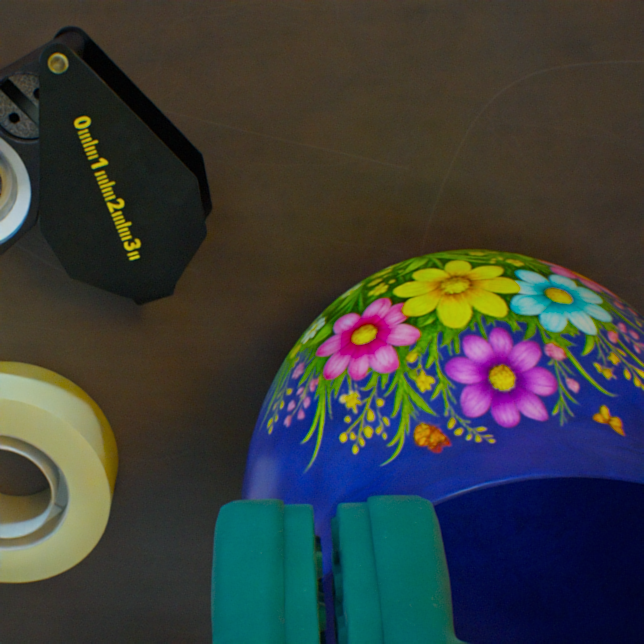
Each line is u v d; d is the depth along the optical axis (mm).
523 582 308
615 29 276
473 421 214
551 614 298
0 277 318
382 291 259
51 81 276
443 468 202
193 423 331
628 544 293
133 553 352
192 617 360
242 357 321
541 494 318
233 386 325
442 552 133
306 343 265
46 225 292
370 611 124
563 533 309
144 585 356
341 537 135
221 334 319
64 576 358
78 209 289
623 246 298
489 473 194
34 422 314
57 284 317
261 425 261
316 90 289
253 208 303
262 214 304
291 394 251
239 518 139
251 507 141
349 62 285
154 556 352
